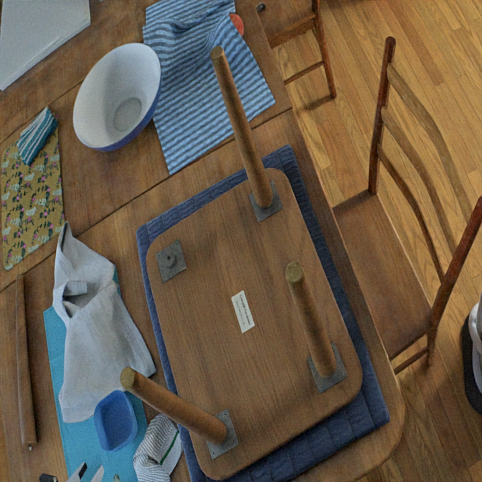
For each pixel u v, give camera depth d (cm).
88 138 118.6
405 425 173.6
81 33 139.5
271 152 120.3
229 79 77.0
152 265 106.1
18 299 108.3
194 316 102.2
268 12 176.2
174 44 133.2
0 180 123.7
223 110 124.8
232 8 136.2
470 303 186.3
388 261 143.6
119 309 108.6
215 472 92.2
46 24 139.8
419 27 229.0
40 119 127.2
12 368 105.3
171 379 100.4
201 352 99.7
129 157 122.5
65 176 122.1
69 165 123.2
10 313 109.9
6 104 133.1
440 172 203.8
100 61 122.3
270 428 94.7
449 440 171.3
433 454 170.1
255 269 104.9
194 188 118.2
